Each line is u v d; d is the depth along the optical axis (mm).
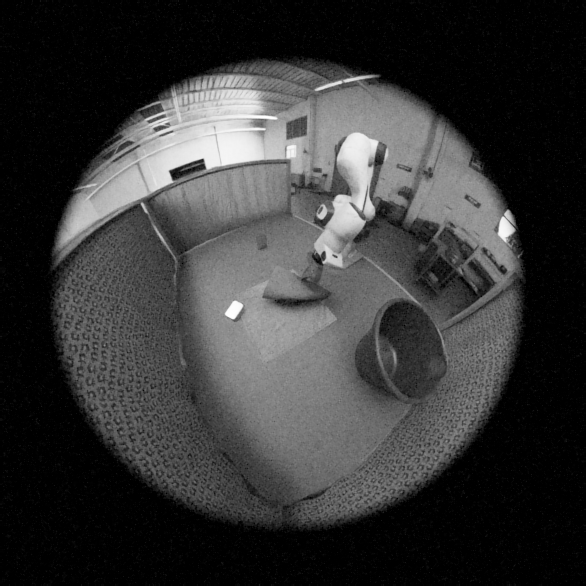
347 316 571
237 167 683
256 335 525
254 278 717
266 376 428
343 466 188
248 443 265
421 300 1573
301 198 4649
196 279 729
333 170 4513
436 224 2304
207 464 140
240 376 423
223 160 6322
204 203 762
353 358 456
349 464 189
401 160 1995
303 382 413
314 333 528
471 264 1568
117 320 187
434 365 228
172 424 171
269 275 729
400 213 3027
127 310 240
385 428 257
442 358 211
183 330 523
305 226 1104
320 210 353
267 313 587
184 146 3806
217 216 916
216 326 545
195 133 3434
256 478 166
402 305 349
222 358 461
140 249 397
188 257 888
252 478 164
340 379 411
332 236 326
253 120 4189
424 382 215
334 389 390
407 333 384
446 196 1475
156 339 346
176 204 626
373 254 2254
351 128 2303
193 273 765
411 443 126
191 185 596
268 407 357
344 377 414
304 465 210
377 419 290
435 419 133
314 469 195
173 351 422
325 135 3333
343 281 699
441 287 1605
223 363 449
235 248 908
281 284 521
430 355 261
